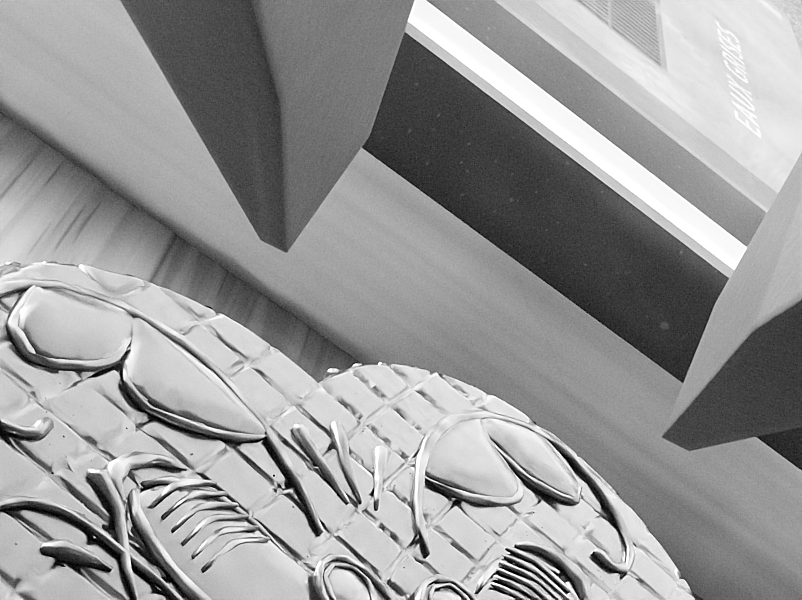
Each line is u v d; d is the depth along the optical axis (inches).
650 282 10.05
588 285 10.12
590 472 6.81
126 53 9.89
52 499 4.58
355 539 5.40
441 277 10.45
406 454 6.01
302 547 5.18
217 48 2.26
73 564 4.45
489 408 6.70
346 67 2.65
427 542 5.63
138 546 4.68
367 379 6.22
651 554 6.70
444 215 10.21
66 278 5.41
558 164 9.77
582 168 9.82
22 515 4.46
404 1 2.85
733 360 2.36
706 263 10.05
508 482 6.27
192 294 9.89
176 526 4.79
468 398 6.66
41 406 4.85
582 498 6.65
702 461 10.96
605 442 10.98
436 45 9.68
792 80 190.83
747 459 10.91
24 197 9.46
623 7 162.31
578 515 6.53
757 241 2.83
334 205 10.27
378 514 5.60
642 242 9.93
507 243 10.08
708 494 11.11
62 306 5.20
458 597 5.44
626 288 10.10
